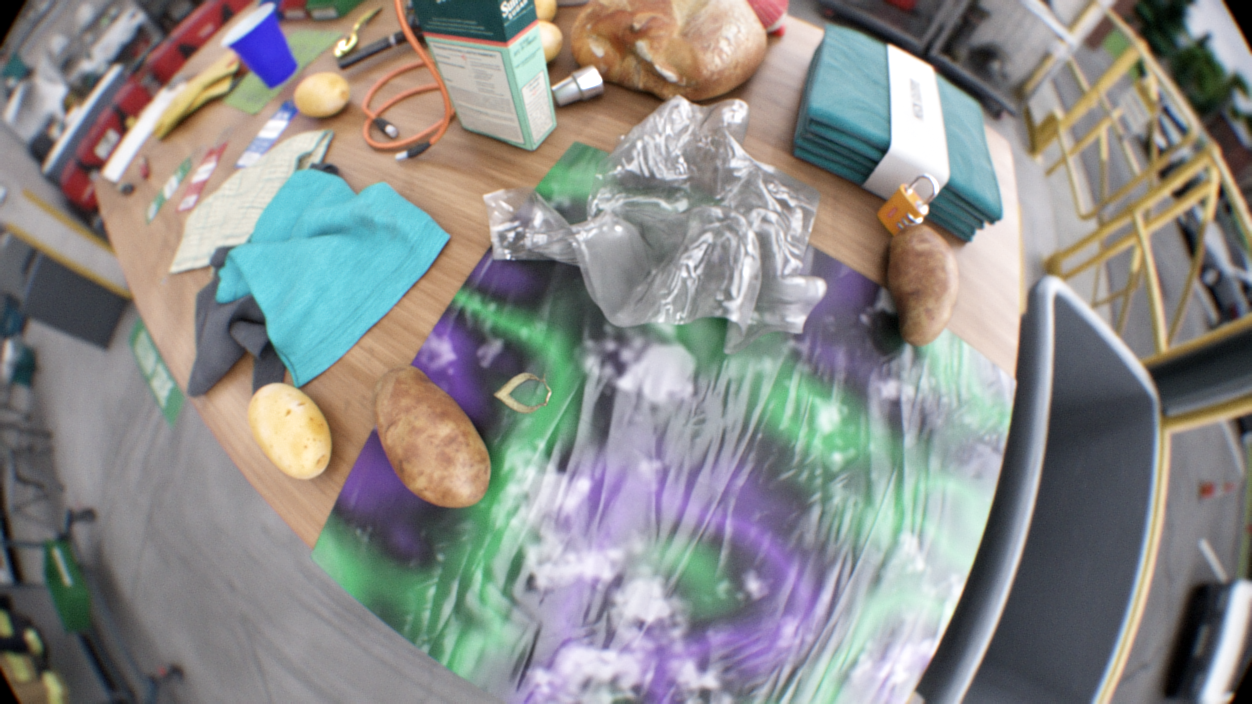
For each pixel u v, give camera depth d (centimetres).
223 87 39.0
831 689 20.8
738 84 33.4
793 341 27.9
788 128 34.2
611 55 32.2
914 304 25.0
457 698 88.1
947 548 23.4
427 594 22.9
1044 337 44.4
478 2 18.9
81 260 83.3
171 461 103.2
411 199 31.6
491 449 25.8
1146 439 41.2
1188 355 43.6
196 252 30.4
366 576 23.0
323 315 27.7
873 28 162.5
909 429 26.1
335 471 25.2
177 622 83.1
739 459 25.7
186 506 98.7
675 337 28.0
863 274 29.7
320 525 24.0
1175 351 50.8
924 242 25.6
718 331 28.1
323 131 33.5
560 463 25.6
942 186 26.6
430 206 31.3
